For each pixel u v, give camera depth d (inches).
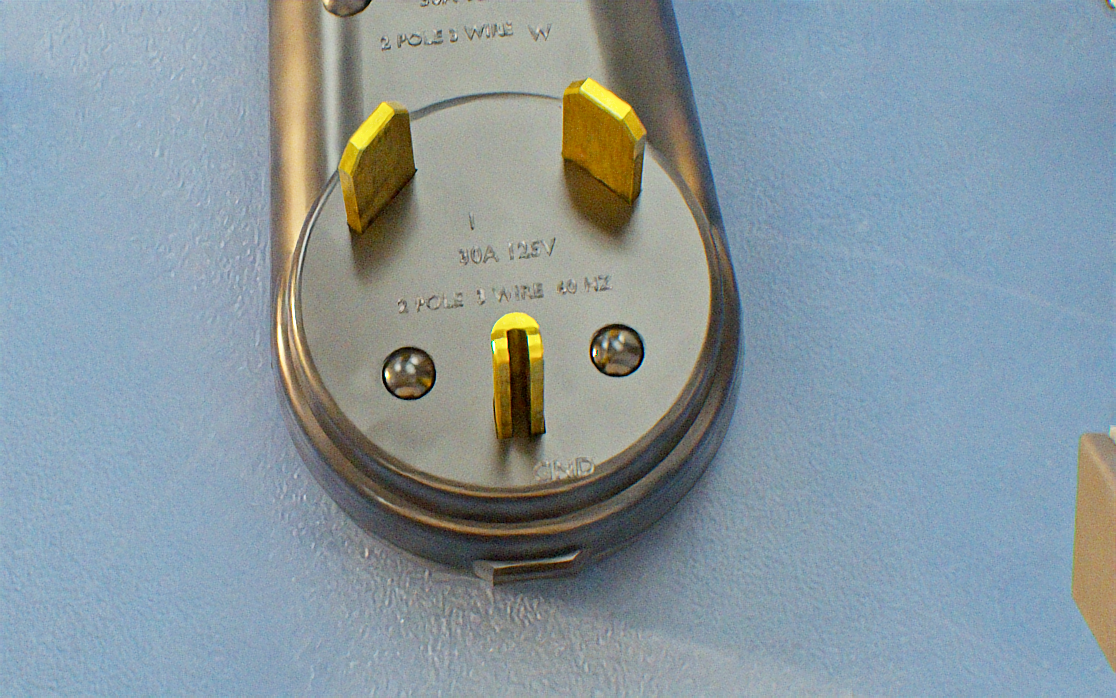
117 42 12.82
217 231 12.43
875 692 11.41
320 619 11.73
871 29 12.50
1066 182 12.15
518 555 11.16
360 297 11.16
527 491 10.80
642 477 11.05
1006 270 12.03
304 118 11.68
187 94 12.69
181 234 12.44
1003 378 11.85
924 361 11.91
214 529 11.92
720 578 11.64
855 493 11.72
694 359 10.93
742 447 11.84
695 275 11.06
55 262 12.44
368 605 11.73
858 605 11.54
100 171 12.59
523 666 11.58
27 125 12.71
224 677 11.67
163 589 11.84
